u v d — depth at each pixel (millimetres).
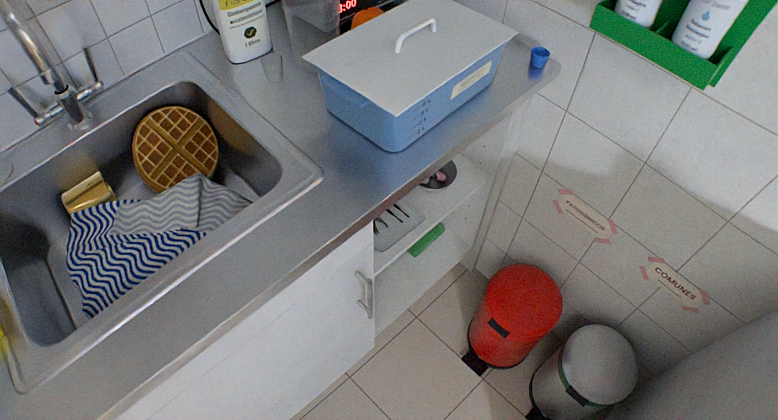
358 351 1196
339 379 1372
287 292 705
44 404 473
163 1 816
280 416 1083
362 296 954
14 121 730
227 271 589
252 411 923
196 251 605
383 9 975
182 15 867
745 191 685
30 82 713
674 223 845
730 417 626
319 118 760
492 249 1447
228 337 658
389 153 710
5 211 697
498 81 817
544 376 1213
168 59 880
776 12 523
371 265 883
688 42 569
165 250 759
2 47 646
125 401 488
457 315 1495
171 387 624
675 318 974
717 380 757
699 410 735
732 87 615
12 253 654
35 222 761
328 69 667
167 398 635
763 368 643
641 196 880
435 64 671
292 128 747
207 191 838
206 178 849
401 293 1365
